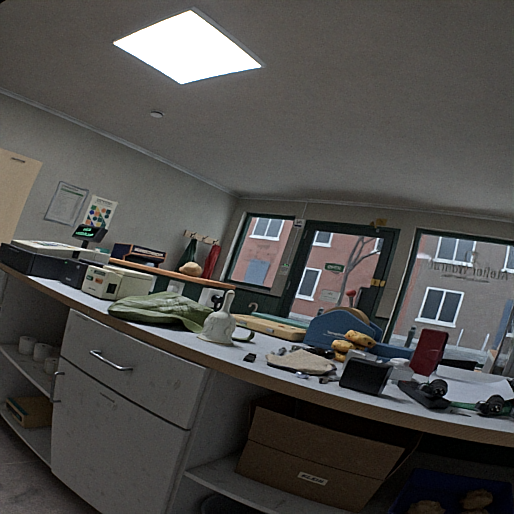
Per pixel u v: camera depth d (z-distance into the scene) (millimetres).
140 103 2313
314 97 1872
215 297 1338
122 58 1634
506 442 357
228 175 3981
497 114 1472
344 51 1325
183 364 668
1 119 2178
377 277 3716
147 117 2584
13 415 1140
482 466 748
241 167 3590
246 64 1573
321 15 1066
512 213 2929
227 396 696
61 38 1357
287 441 621
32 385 1379
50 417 1204
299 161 3081
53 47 1457
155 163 3662
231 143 2937
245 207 4814
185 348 680
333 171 3155
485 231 3230
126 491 666
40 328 1406
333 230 4105
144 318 813
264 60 1544
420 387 493
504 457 745
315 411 851
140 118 2620
